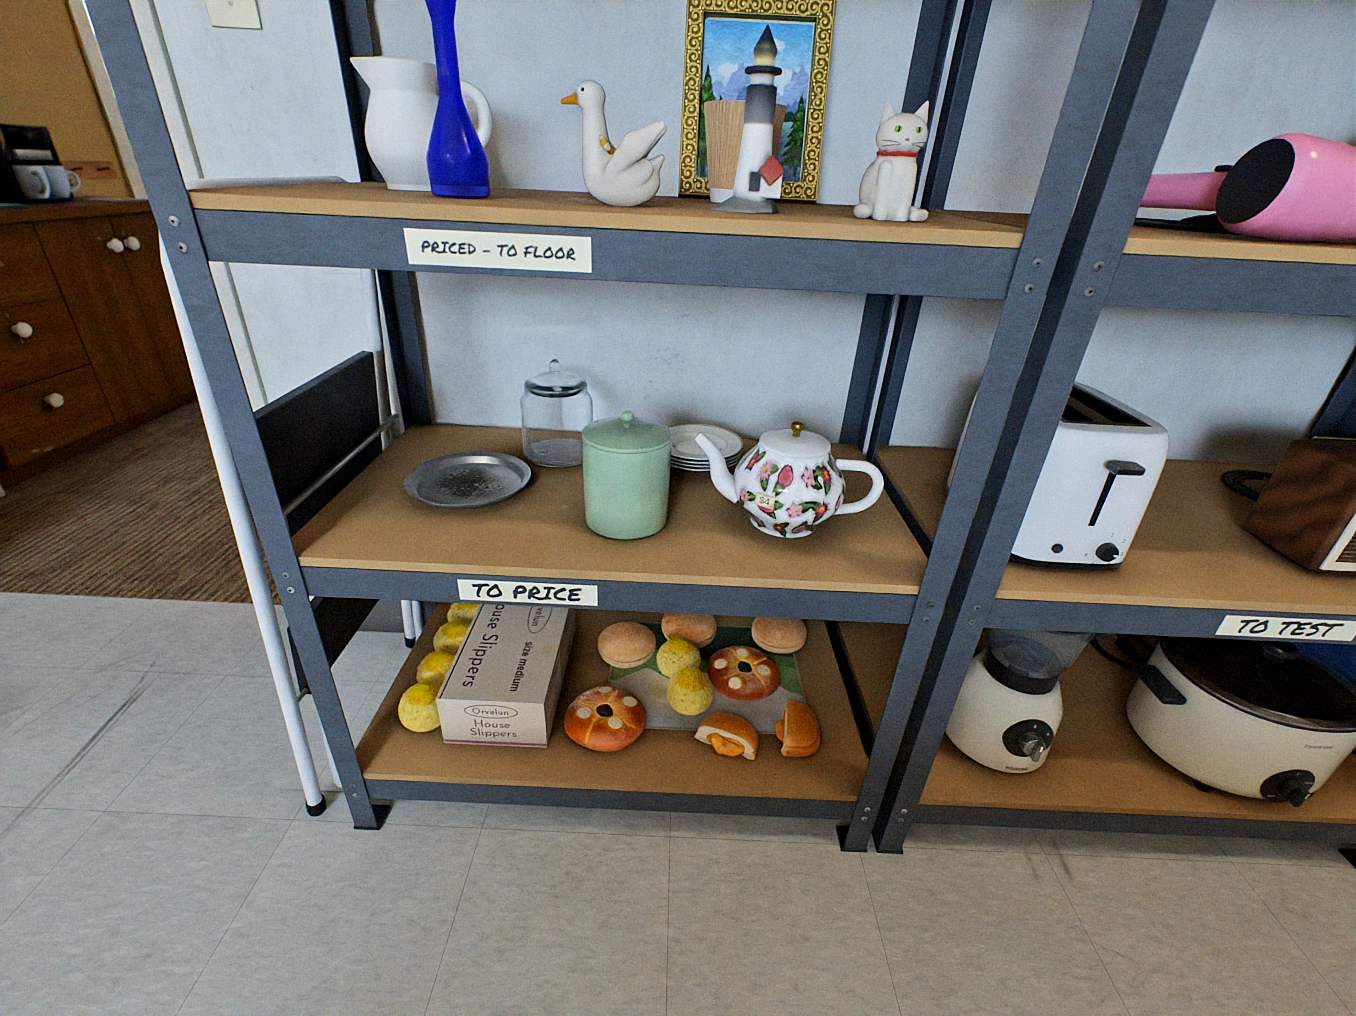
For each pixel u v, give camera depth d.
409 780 0.934
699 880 0.939
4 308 1.795
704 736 1.000
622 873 0.943
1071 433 0.708
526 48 0.873
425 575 0.748
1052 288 0.598
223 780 1.052
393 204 0.552
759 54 0.588
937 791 0.944
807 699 1.098
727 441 1.018
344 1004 0.783
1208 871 0.986
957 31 0.854
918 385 1.098
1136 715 1.044
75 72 2.409
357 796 0.946
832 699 1.100
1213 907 0.937
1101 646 1.260
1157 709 0.999
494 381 1.110
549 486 0.928
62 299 1.959
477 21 0.859
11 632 1.344
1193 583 0.773
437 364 1.096
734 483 0.829
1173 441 1.139
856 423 1.110
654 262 0.570
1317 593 0.765
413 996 0.794
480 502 0.842
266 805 1.016
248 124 0.924
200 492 1.921
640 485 0.765
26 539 1.656
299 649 0.805
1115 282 0.571
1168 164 0.926
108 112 2.537
